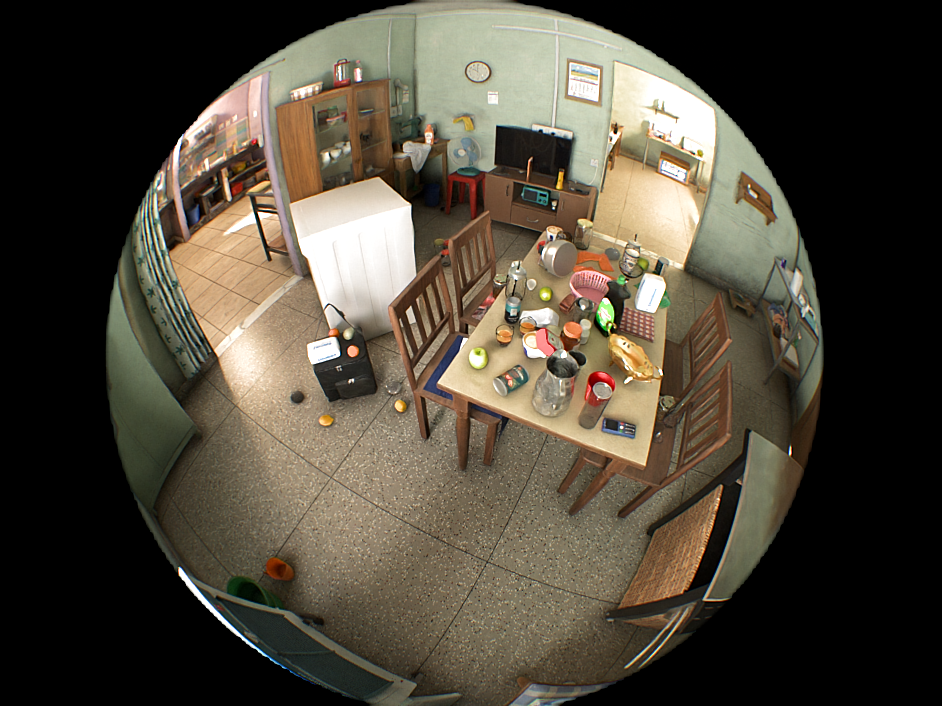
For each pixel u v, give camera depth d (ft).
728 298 9.362
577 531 5.100
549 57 7.108
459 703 2.896
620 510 5.243
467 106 9.654
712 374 7.228
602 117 8.025
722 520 2.900
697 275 9.929
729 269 9.032
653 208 13.501
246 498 5.223
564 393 3.195
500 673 3.444
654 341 4.469
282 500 5.304
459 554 4.902
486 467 5.908
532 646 3.790
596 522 5.179
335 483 5.616
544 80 7.888
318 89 5.618
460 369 4.125
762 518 2.078
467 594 4.457
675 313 8.649
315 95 5.641
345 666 2.044
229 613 1.483
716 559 2.568
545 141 8.899
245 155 13.327
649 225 12.185
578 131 8.769
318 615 3.985
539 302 4.920
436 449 6.126
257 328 8.096
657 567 3.609
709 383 4.056
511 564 4.783
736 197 7.198
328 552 4.784
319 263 5.937
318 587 4.341
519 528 5.183
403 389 6.961
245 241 11.297
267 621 2.028
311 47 4.860
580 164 9.567
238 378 7.032
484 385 3.979
